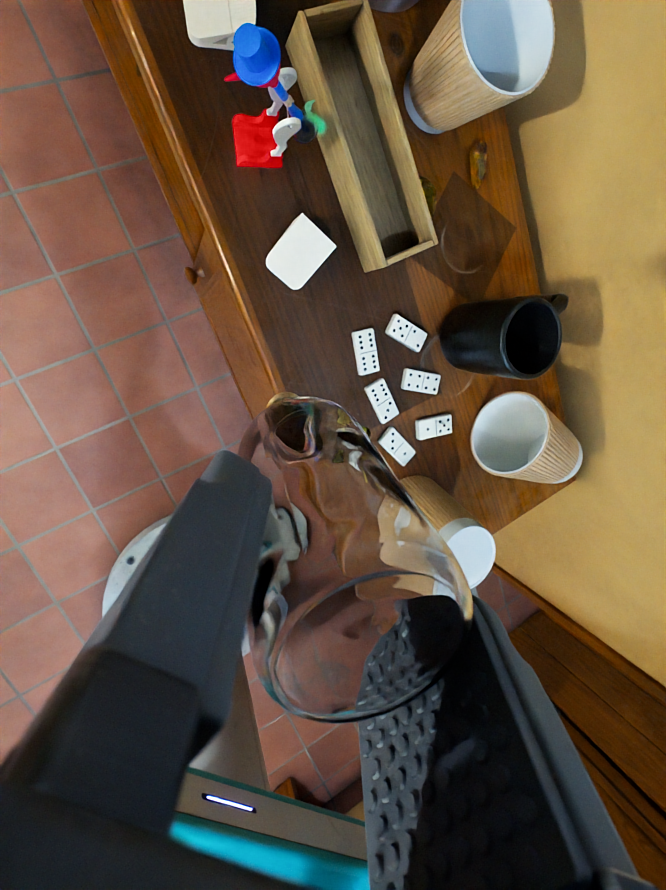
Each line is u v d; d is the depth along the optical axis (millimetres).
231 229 392
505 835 54
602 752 1460
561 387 604
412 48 426
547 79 445
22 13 930
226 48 365
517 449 559
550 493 602
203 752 707
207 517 54
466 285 495
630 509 582
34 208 992
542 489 594
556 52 427
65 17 957
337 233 429
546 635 1743
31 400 1051
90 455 1119
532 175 507
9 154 959
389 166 428
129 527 1184
